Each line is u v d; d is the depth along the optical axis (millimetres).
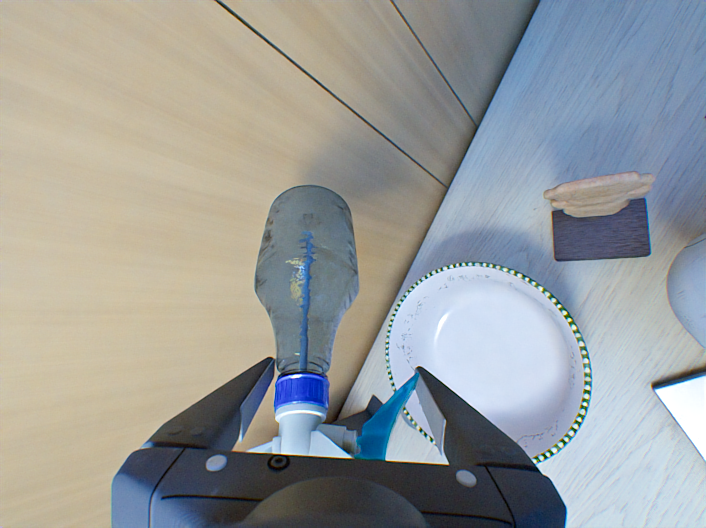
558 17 511
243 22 270
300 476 93
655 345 394
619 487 398
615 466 402
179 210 294
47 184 226
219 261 344
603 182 320
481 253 539
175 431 114
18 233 226
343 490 72
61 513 343
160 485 87
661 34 428
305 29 302
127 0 214
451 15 423
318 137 362
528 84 527
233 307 383
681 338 381
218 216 321
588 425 424
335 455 157
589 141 464
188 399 396
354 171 423
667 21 426
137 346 322
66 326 271
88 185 241
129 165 253
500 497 90
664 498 373
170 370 360
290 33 294
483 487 93
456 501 87
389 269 589
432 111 480
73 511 352
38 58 198
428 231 606
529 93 524
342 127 379
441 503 86
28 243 232
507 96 545
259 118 308
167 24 233
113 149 242
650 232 410
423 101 457
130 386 335
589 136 464
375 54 367
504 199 527
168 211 287
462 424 132
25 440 287
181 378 375
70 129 222
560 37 506
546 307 387
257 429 521
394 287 631
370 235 506
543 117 506
